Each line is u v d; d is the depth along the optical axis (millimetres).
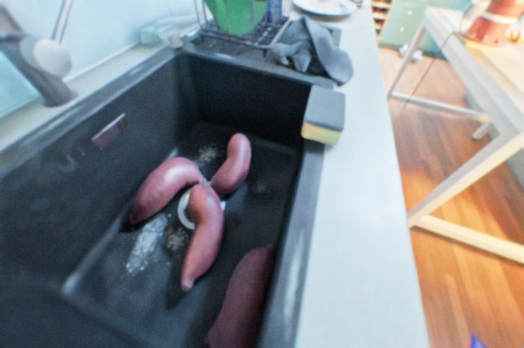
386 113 354
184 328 299
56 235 293
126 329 291
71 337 219
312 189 237
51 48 251
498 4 821
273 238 389
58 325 230
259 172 491
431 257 1103
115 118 343
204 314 311
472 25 921
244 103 488
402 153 1606
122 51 443
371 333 160
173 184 385
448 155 1621
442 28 1099
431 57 2852
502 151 632
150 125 419
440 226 976
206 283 337
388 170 270
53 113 305
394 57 2809
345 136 309
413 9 2541
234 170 410
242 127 547
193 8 635
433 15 1232
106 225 369
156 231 387
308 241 198
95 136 317
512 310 967
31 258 270
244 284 269
